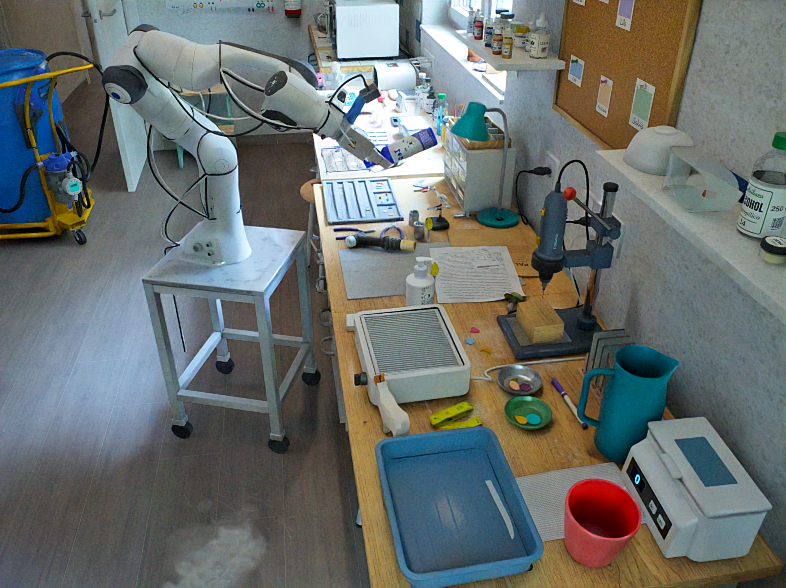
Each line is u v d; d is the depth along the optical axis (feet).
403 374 4.163
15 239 11.737
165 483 6.958
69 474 7.054
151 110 5.730
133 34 5.399
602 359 4.284
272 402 6.923
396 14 11.332
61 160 10.765
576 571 3.244
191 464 7.189
